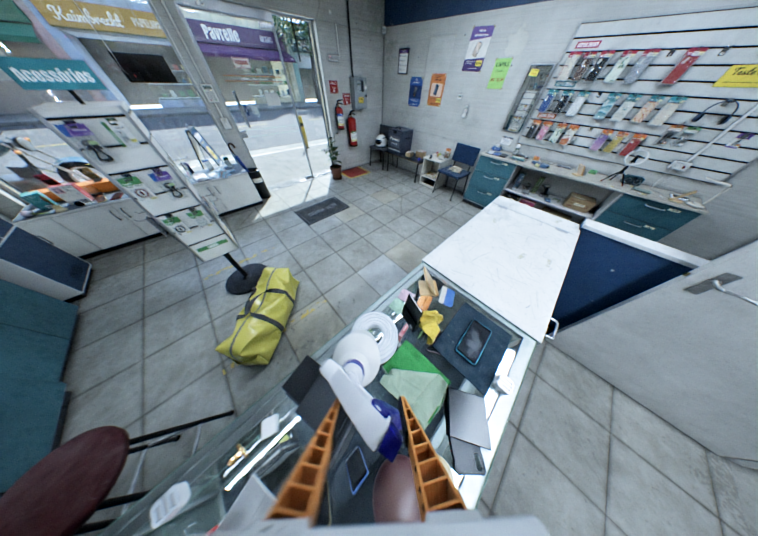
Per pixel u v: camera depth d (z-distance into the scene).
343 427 0.317
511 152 2.686
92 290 1.749
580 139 2.135
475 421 0.460
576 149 2.195
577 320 1.432
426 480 0.097
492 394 1.270
